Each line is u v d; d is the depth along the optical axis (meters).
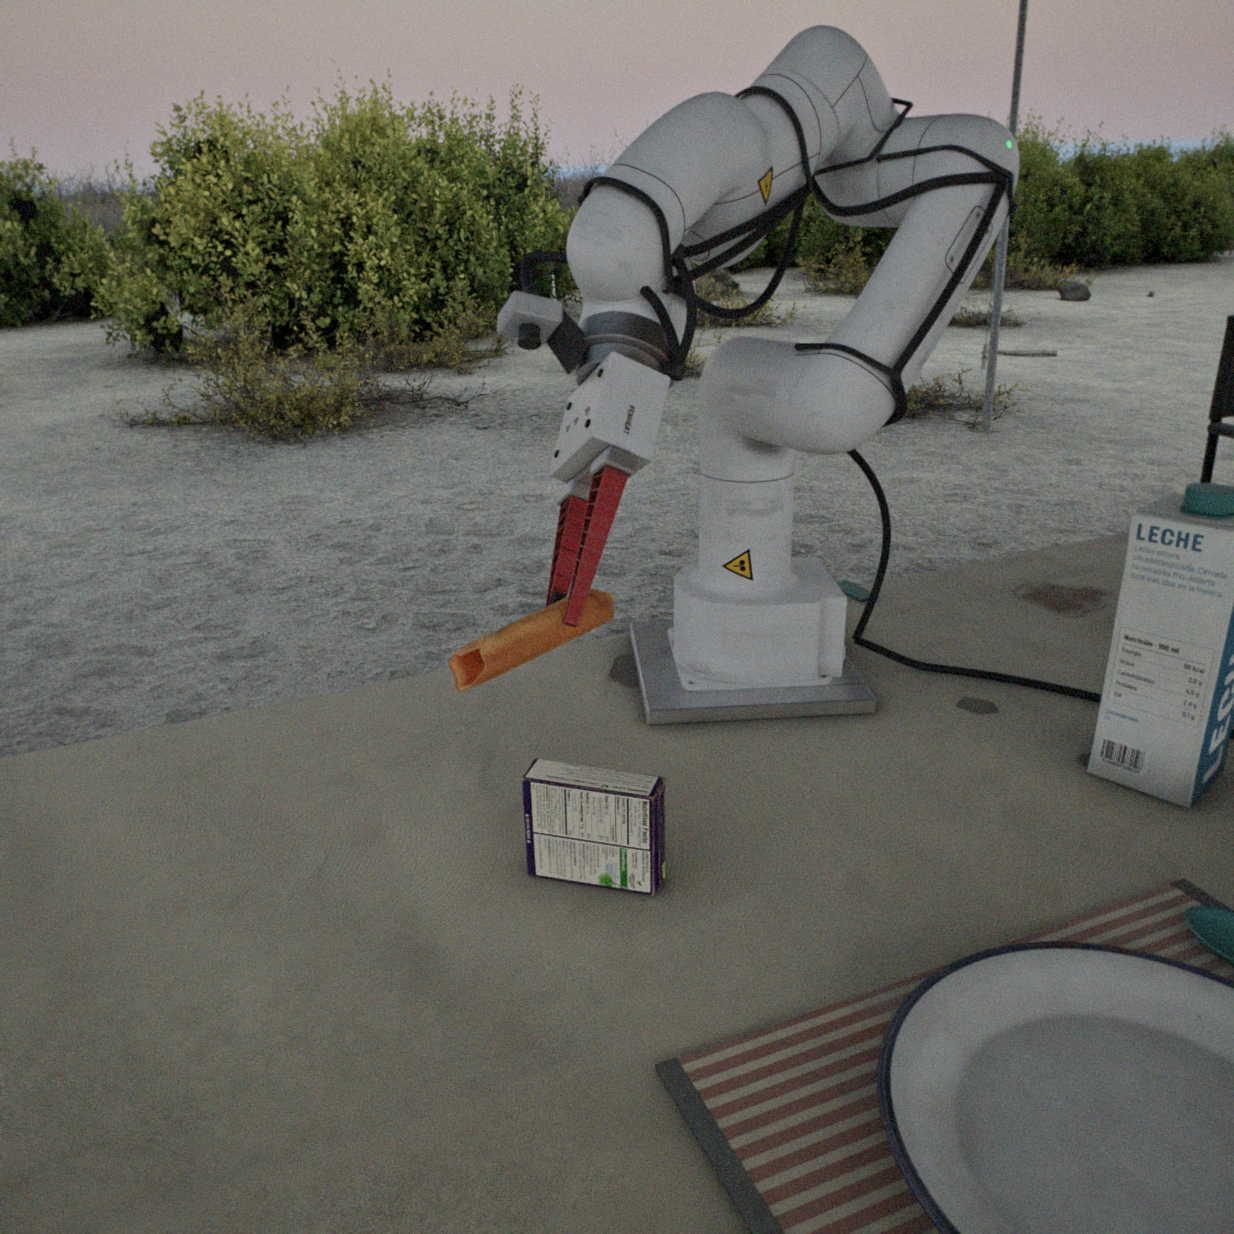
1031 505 3.902
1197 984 0.525
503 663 0.629
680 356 0.709
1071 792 0.735
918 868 0.658
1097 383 6.268
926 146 0.743
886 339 0.720
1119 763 0.737
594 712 0.867
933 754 0.789
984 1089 0.485
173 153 7.625
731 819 0.714
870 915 0.616
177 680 2.635
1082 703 0.861
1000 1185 0.439
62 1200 0.451
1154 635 0.693
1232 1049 0.501
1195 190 15.116
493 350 7.851
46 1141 0.480
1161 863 0.656
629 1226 0.434
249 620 3.005
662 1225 0.434
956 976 0.532
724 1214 0.438
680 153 0.683
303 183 7.556
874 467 4.494
